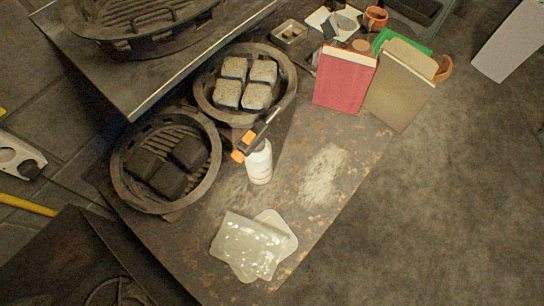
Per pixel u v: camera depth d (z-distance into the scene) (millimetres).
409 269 1448
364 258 1484
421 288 1400
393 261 1471
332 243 1524
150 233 723
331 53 697
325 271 1461
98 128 678
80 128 628
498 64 1903
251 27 939
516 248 1468
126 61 392
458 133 1815
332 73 742
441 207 1594
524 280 1390
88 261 909
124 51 370
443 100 1935
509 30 1702
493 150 1755
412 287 1405
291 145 832
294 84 766
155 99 371
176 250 705
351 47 909
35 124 522
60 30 434
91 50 407
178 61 387
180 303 756
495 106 1918
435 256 1471
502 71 1918
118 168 658
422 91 663
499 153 1745
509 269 1418
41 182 611
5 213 574
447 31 2274
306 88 920
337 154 818
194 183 717
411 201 1616
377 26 996
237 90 754
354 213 1594
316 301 1394
